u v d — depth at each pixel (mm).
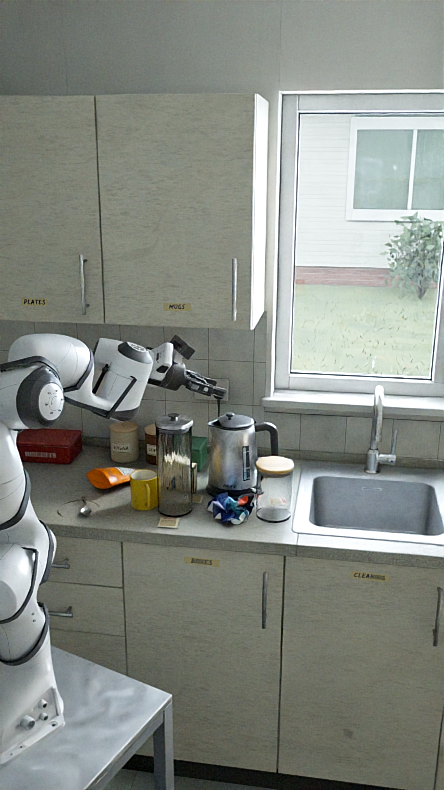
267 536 1968
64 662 1675
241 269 2025
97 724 1491
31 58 2247
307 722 2116
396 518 2350
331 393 2491
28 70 2259
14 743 1422
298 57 2126
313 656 2046
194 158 1957
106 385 1718
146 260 2061
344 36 2090
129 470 2293
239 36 2135
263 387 2434
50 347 1433
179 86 2202
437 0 2027
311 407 2409
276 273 2390
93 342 2484
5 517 1340
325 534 1973
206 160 1954
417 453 2416
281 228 2371
